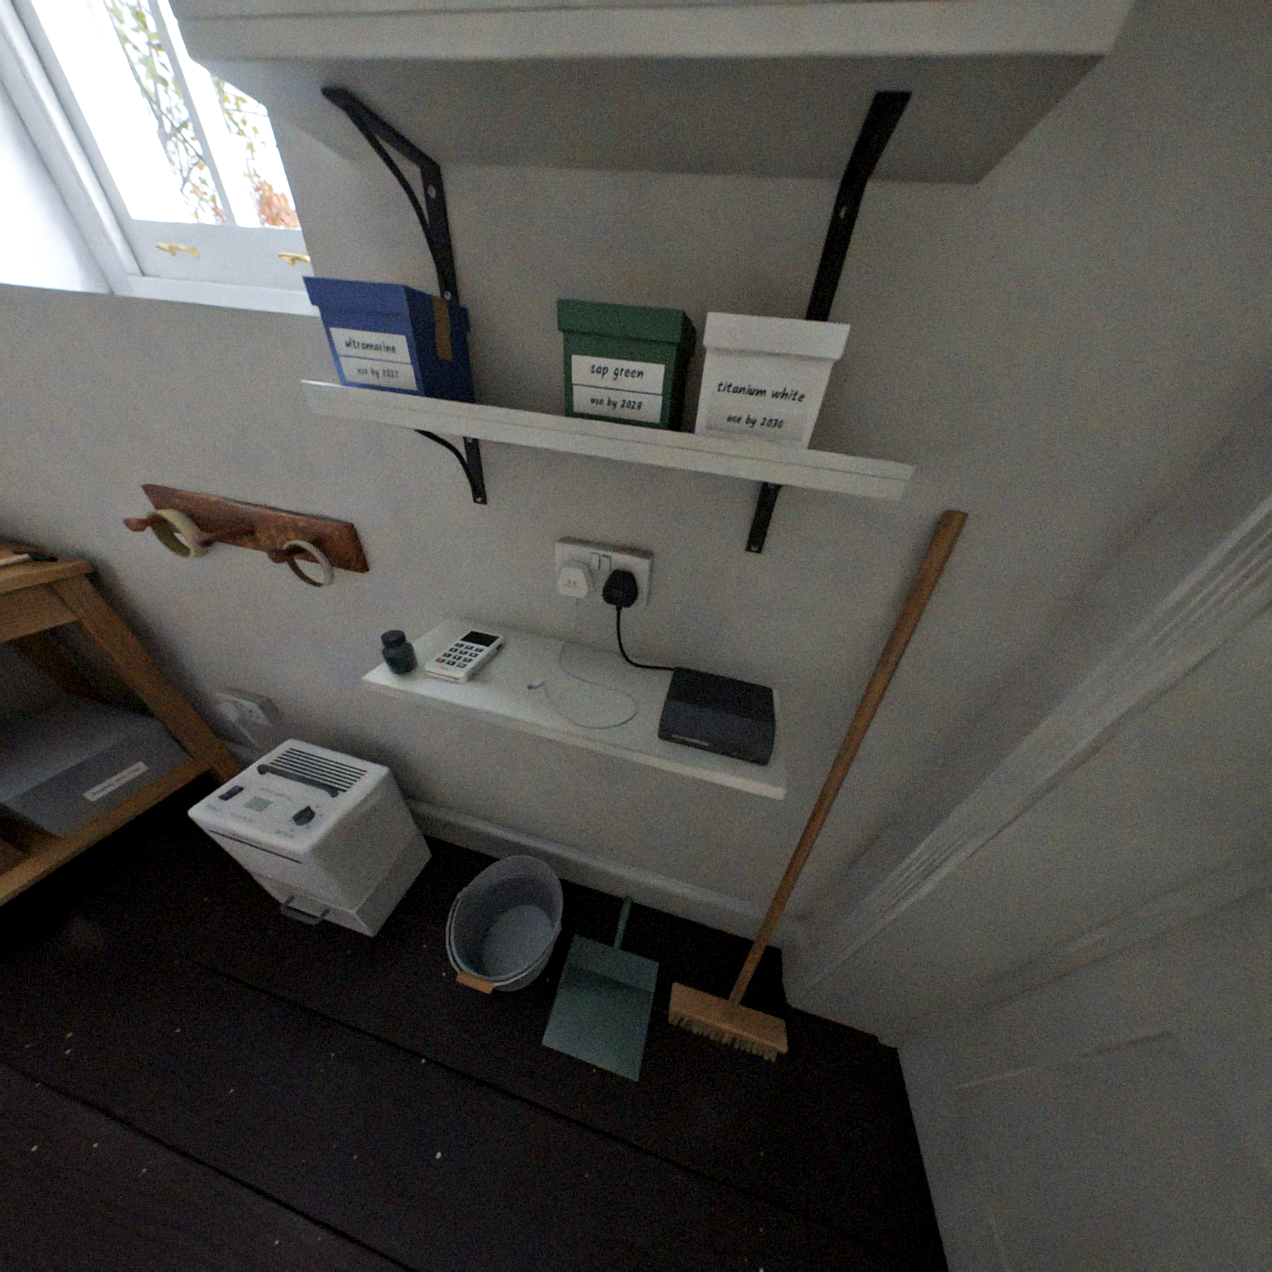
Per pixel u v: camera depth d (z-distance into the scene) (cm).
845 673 56.6
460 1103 77.7
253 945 94.9
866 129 25.3
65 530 83.5
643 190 34.7
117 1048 79.0
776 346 30.0
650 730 50.4
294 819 75.5
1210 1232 41.3
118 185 57.9
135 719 105.4
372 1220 66.1
